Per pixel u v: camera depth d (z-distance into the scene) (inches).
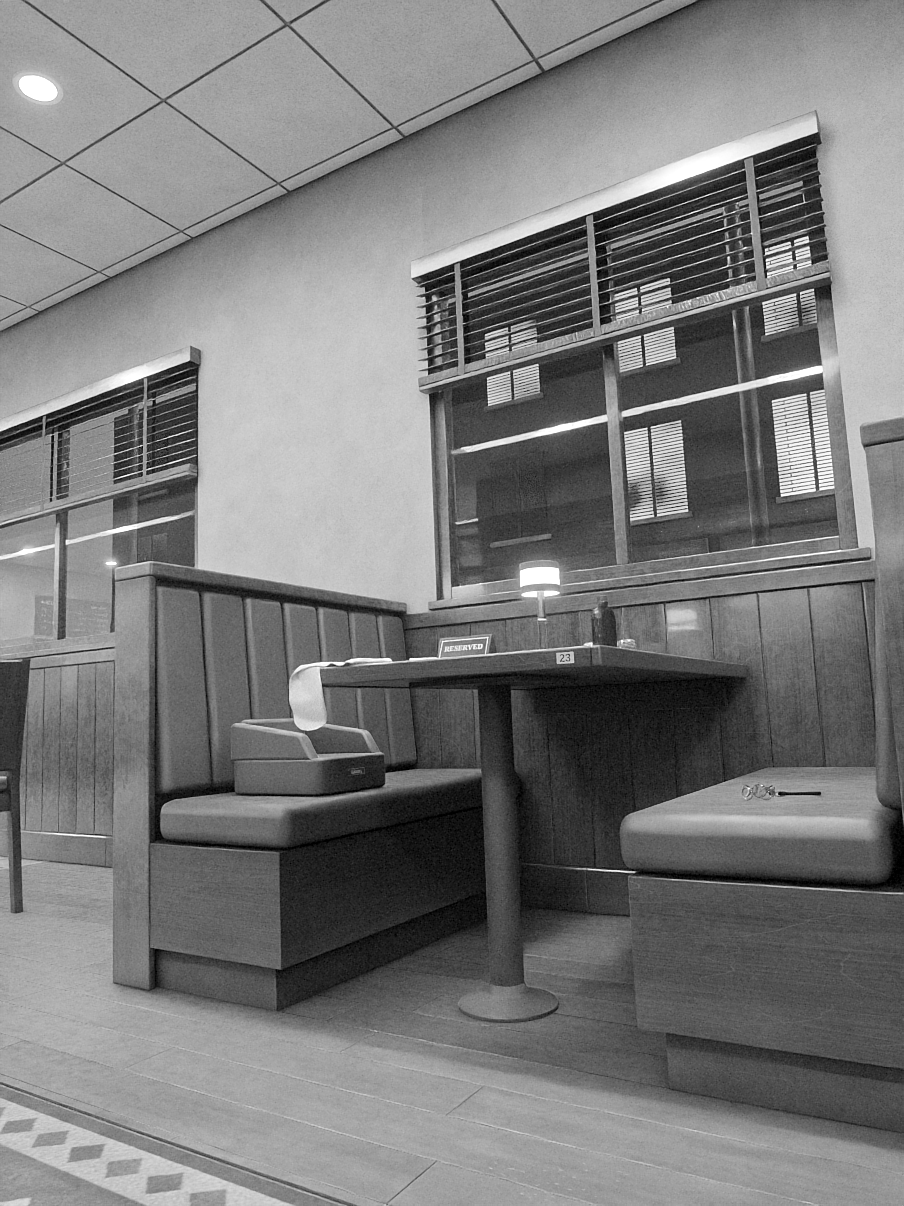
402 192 131.41
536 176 118.73
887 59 95.25
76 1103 56.27
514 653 63.61
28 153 131.59
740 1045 53.09
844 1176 43.93
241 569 142.76
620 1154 47.27
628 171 111.26
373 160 135.19
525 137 120.27
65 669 165.82
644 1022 55.40
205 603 91.79
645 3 107.98
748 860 52.73
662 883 55.60
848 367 94.78
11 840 118.71
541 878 108.72
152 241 157.33
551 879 107.98
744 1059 52.89
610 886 103.79
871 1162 45.15
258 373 144.76
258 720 87.55
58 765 164.39
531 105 120.20
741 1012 52.28
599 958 85.60
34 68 114.50
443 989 77.74
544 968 82.98
